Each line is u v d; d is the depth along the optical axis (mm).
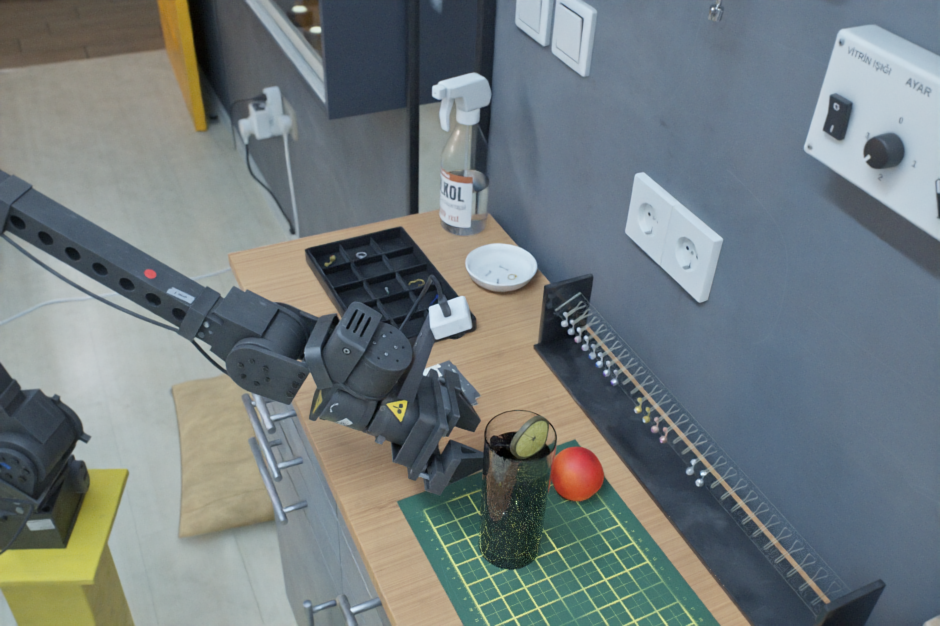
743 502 984
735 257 934
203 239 2907
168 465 2166
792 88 806
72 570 1093
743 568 906
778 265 878
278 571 1949
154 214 3007
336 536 1106
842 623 795
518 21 1213
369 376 826
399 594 874
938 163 644
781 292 883
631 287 1132
